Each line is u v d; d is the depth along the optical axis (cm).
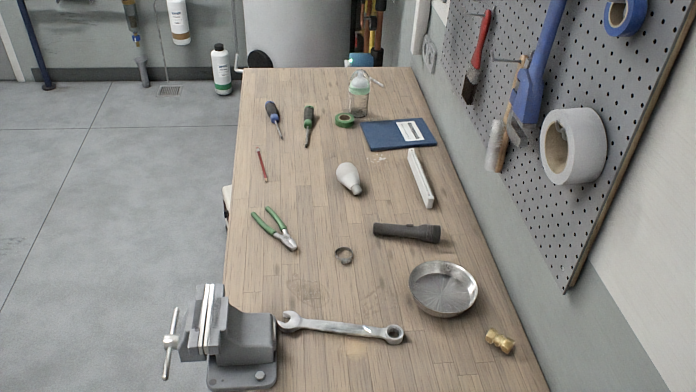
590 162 79.3
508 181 115.6
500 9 117.0
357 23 361.4
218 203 281.8
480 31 122.7
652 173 73.6
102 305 228.2
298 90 192.7
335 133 171.9
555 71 94.1
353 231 137.0
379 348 110.4
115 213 272.9
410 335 113.1
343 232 136.6
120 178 294.8
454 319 116.8
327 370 106.0
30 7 343.1
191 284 238.9
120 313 225.3
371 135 169.6
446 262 124.3
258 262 127.5
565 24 90.3
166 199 282.7
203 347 96.2
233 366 104.3
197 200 283.0
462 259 130.8
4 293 231.2
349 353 109.1
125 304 229.0
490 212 133.1
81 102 354.9
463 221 141.6
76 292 233.0
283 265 127.1
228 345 100.2
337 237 135.1
